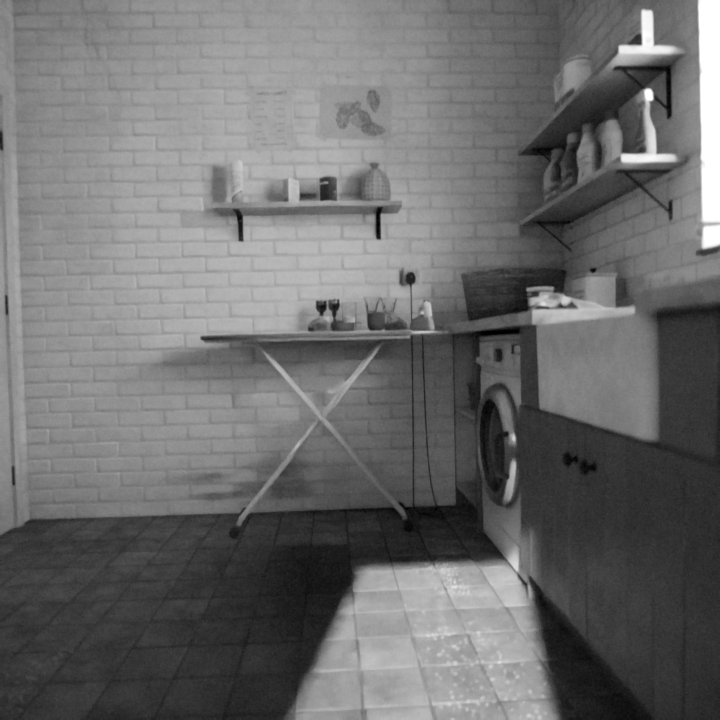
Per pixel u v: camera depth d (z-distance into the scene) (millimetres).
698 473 924
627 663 1165
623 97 2197
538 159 2888
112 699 1342
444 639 1587
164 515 2847
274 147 2824
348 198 2849
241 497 2862
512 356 1978
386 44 2841
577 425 1384
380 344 2644
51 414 2810
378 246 2860
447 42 2855
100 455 2823
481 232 2882
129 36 2785
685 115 1883
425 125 2858
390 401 2882
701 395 915
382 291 2868
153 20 2788
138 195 2802
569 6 2745
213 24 2799
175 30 2793
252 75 2813
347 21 2827
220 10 2799
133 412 2828
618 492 1189
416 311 2876
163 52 2792
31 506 2814
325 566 2141
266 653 1536
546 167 2889
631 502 1137
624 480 1163
